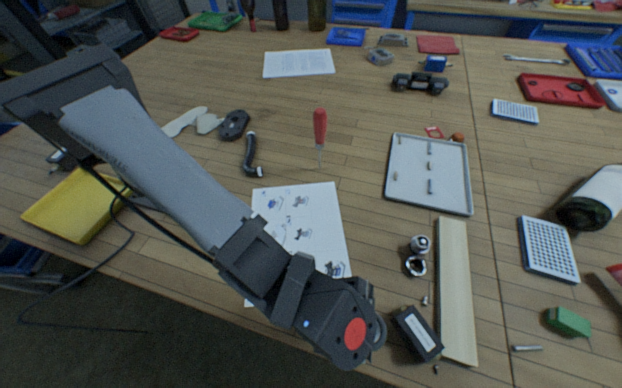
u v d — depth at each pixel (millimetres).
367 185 592
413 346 362
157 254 503
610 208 451
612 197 462
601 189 476
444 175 598
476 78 863
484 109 755
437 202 551
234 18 1296
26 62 3030
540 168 604
